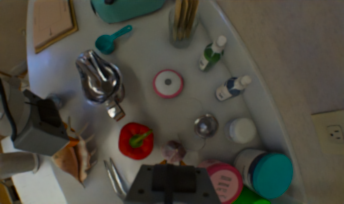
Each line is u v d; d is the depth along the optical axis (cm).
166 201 11.5
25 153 46.4
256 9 24.3
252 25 27.5
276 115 29.8
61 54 38.9
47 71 37.8
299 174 28.0
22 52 104.7
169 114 38.3
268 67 28.7
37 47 37.2
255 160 29.1
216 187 28.1
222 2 32.2
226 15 33.4
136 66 39.8
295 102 25.1
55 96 33.6
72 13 40.6
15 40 88.6
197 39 42.3
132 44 40.7
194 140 37.7
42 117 20.0
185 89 39.6
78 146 33.5
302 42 18.8
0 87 12.3
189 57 41.2
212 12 35.2
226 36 35.0
